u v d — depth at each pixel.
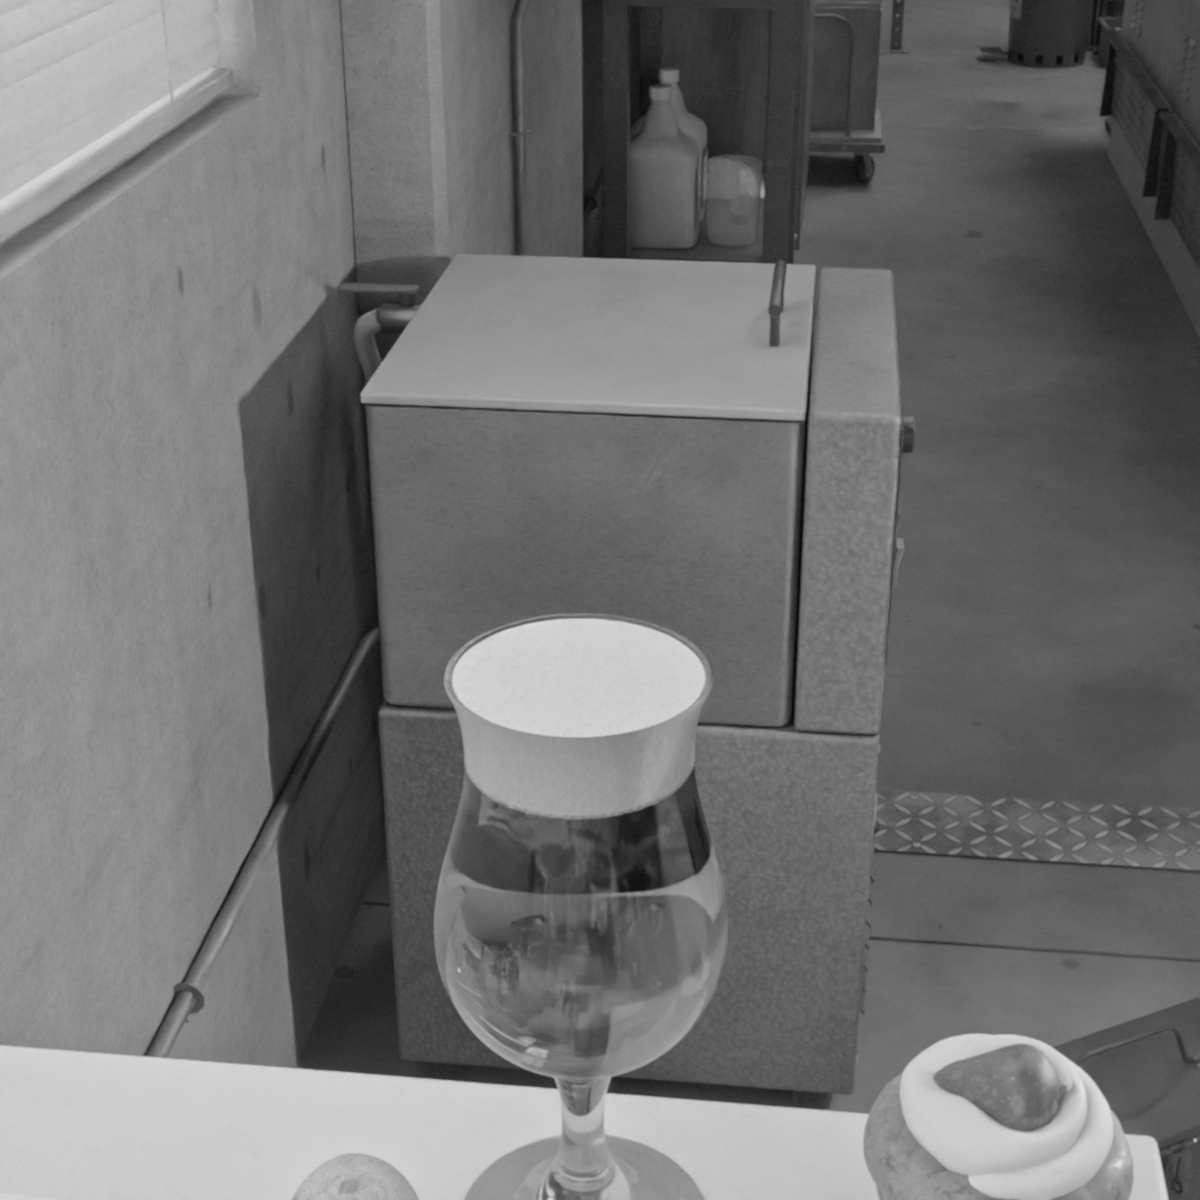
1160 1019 1.836
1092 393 3.760
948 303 4.293
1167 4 4.459
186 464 1.523
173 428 1.488
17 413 1.199
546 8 2.599
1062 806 2.391
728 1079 1.861
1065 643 2.799
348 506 2.055
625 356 1.675
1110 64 5.091
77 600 1.312
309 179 1.837
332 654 2.019
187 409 1.519
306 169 1.825
